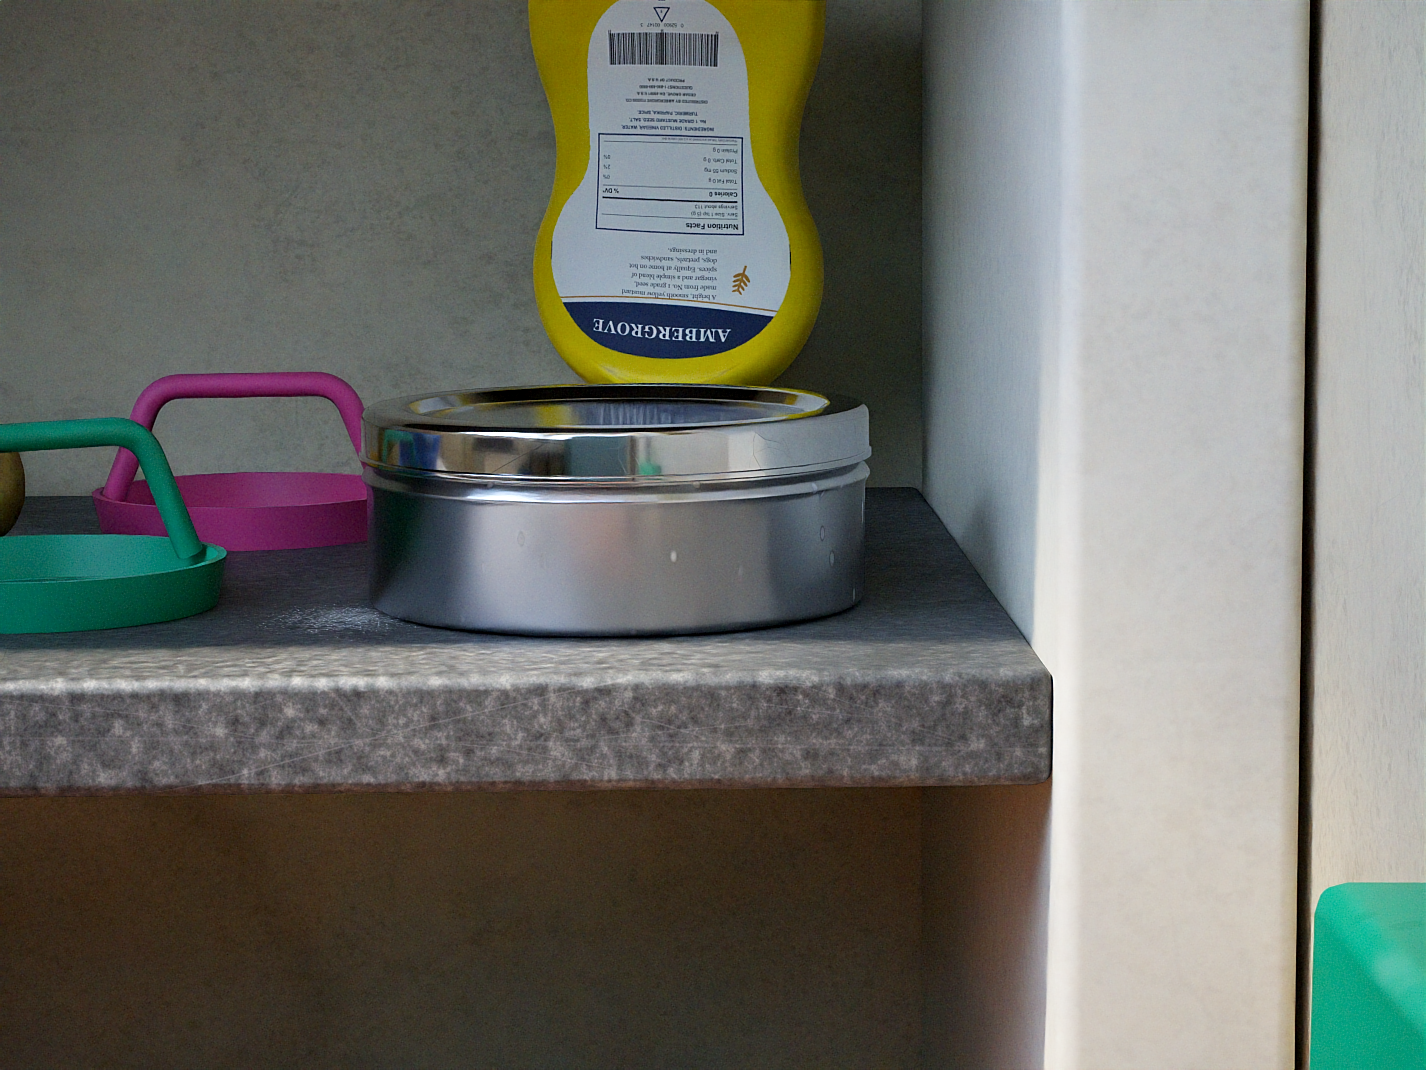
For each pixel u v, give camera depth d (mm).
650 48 1088
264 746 834
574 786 838
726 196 1095
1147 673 827
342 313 1210
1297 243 815
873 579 990
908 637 885
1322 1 812
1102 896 834
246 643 883
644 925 1241
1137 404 818
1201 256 814
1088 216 812
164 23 1195
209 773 834
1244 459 821
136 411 1096
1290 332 817
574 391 1001
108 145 1200
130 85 1198
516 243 1208
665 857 1238
